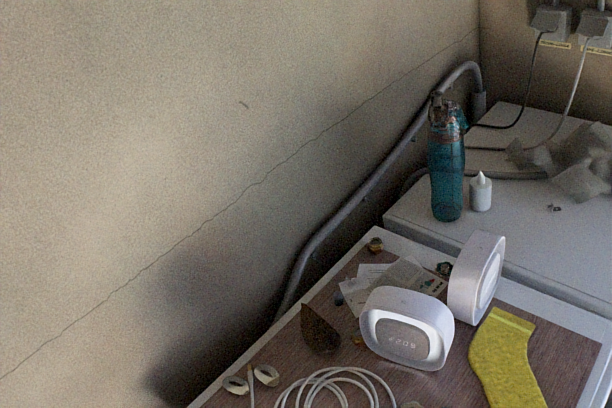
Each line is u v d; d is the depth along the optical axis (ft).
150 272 2.109
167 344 2.319
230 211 2.367
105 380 2.084
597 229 2.484
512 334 2.057
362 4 2.606
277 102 2.370
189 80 1.950
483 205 2.819
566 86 3.480
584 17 2.885
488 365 1.960
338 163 2.907
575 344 1.939
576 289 2.197
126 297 2.047
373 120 3.042
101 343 2.012
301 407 2.025
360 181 3.150
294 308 2.556
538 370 1.890
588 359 1.858
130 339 2.131
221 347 2.636
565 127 3.413
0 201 1.507
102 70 1.652
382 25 2.803
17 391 1.742
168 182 2.036
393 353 2.121
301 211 2.787
